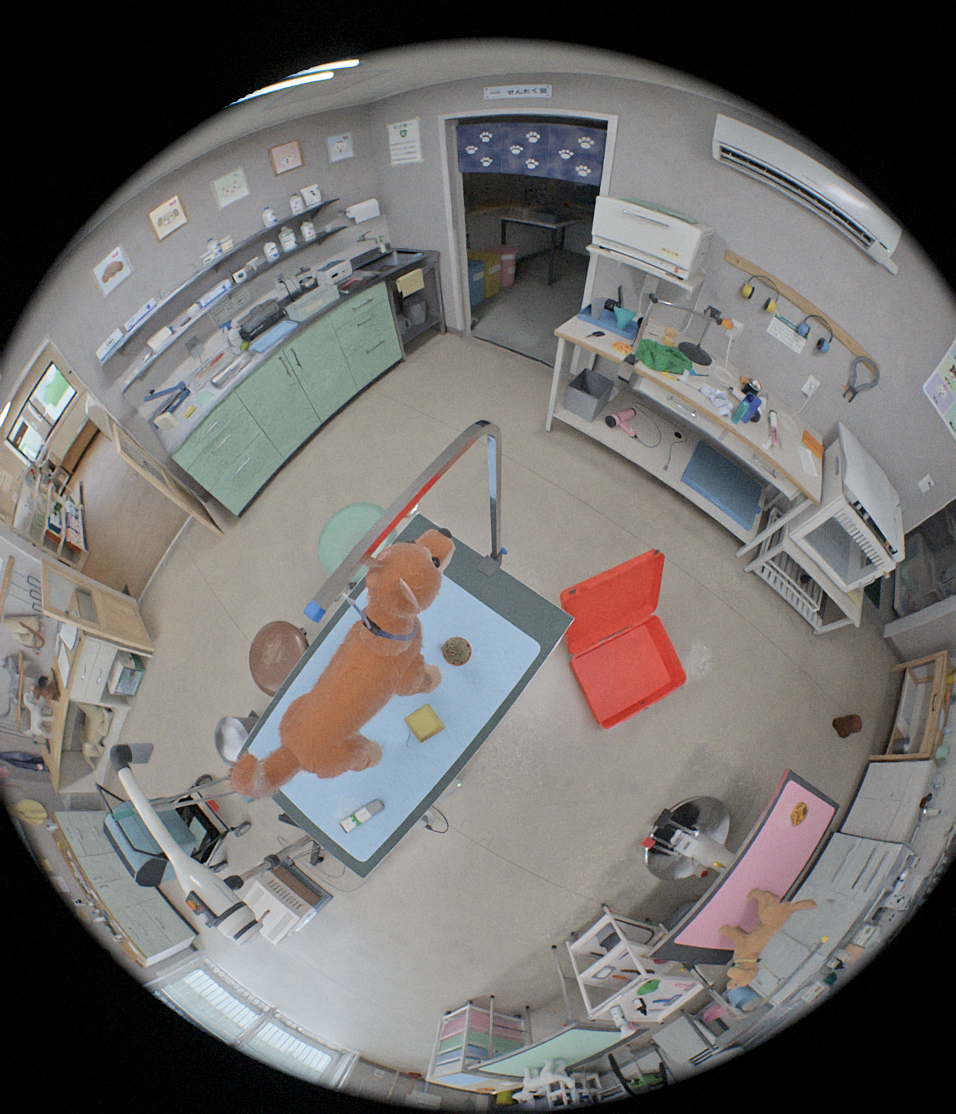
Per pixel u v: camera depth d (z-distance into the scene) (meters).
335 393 2.069
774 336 1.059
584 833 1.424
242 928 0.419
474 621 1.058
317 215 1.182
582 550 1.903
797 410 1.287
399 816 0.865
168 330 0.984
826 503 1.112
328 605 0.443
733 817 1.375
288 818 1.346
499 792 1.513
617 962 0.788
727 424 1.230
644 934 1.026
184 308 0.993
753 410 1.150
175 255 0.648
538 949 1.149
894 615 1.693
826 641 1.680
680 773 1.502
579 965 1.075
